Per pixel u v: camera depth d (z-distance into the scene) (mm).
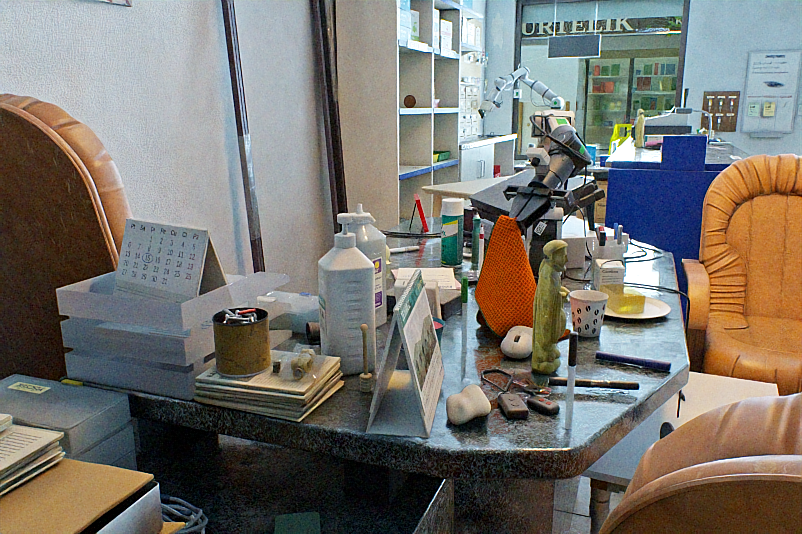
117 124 2253
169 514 1009
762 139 6017
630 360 1153
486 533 1254
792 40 5769
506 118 6797
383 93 3612
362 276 1090
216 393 987
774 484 372
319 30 3371
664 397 1100
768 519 380
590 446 902
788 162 2297
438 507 1116
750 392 1808
